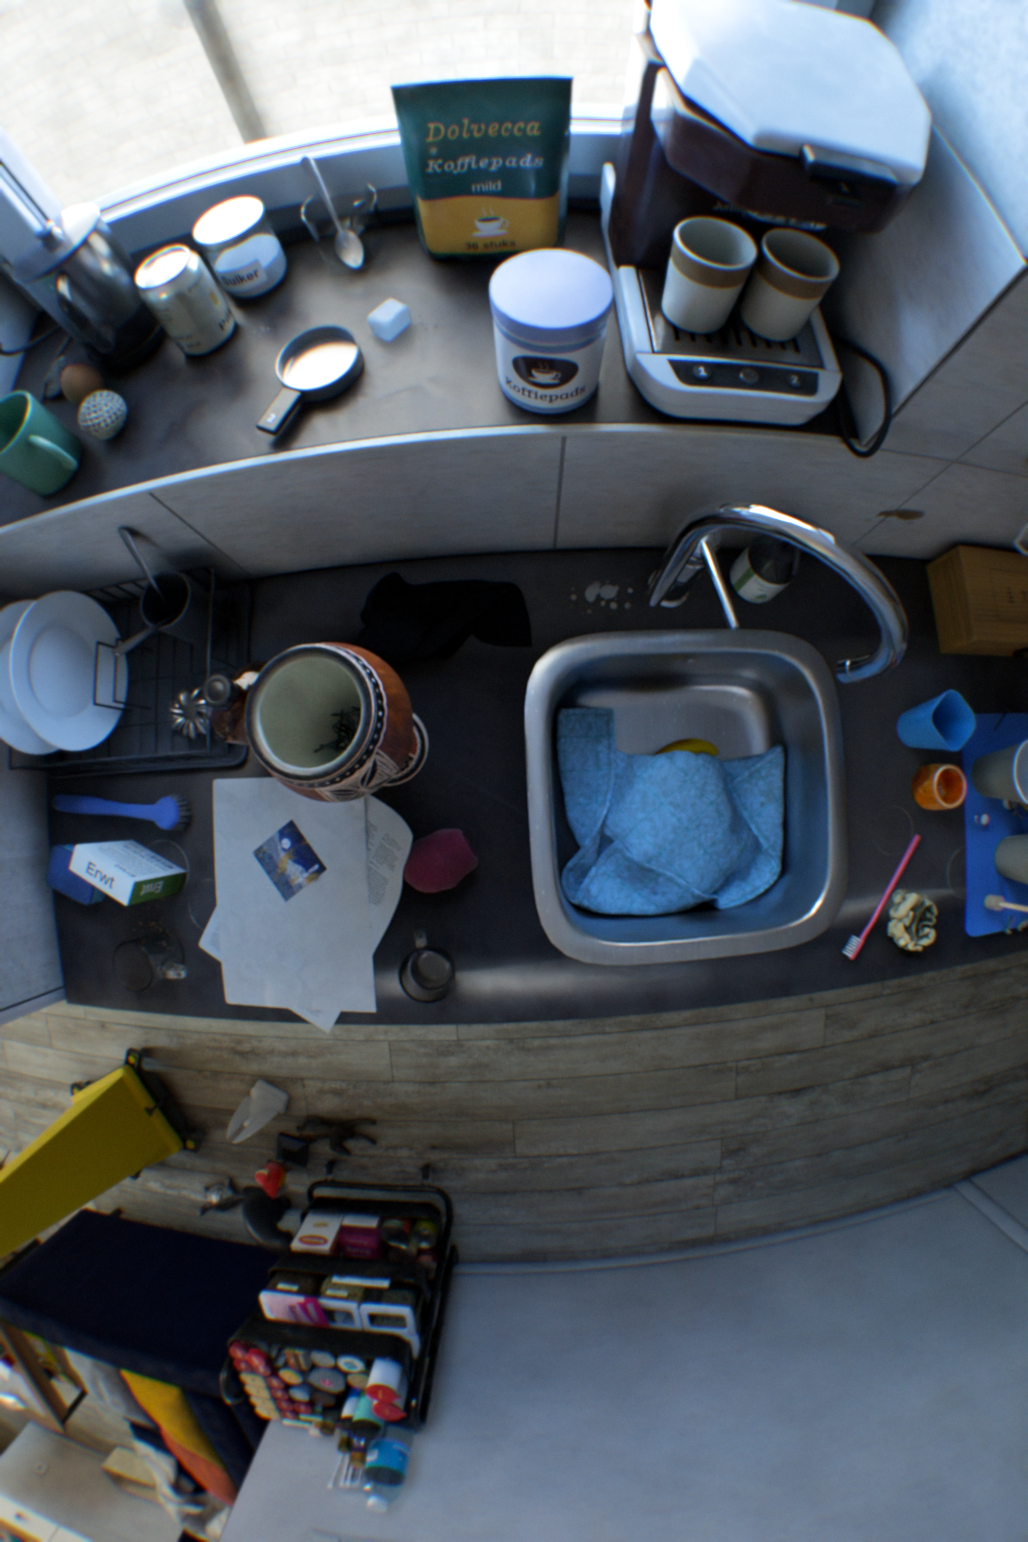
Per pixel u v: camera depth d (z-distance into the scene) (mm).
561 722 883
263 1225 1435
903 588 753
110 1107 1373
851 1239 1497
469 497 603
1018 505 553
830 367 439
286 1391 859
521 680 748
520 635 749
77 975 736
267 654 751
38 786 730
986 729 741
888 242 343
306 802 742
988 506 569
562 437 499
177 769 746
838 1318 1168
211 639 715
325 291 492
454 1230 1617
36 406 401
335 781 474
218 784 744
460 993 735
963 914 736
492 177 379
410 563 754
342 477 534
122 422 472
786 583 705
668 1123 1629
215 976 736
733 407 458
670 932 768
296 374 485
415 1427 800
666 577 610
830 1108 1628
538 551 755
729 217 373
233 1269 1349
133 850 708
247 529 614
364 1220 1397
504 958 737
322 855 740
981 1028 1633
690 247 384
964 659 749
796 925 736
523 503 624
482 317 490
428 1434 920
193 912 739
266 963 735
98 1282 1144
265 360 489
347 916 736
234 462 485
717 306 399
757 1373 1040
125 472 485
